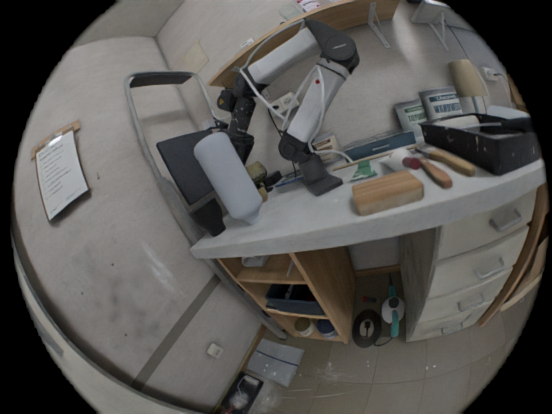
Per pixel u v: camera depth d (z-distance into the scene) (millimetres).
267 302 664
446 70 213
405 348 422
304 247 258
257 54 397
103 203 372
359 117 522
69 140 189
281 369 569
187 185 519
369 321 646
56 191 164
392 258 801
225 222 527
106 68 243
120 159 442
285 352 658
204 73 605
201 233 563
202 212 387
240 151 441
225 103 379
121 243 417
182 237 657
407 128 392
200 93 683
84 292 227
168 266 567
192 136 560
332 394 397
